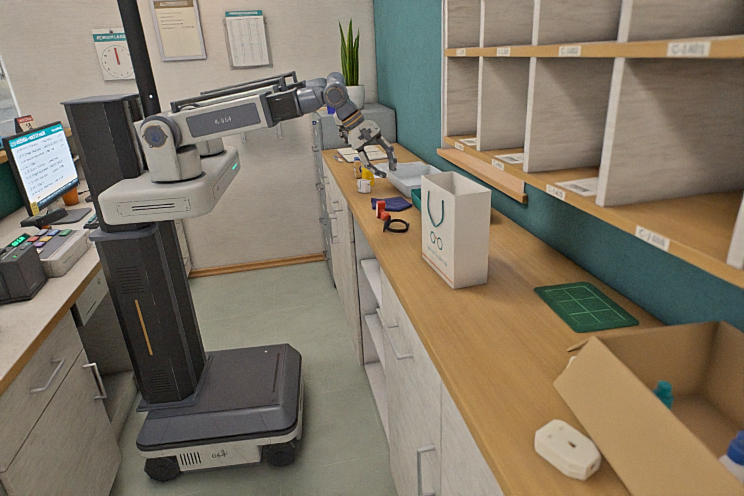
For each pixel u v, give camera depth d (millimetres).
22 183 1860
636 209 611
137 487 1678
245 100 1213
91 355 2058
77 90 2713
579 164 822
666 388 566
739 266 444
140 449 1611
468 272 1042
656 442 493
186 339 1673
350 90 2710
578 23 729
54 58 2633
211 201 1295
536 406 700
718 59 579
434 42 1904
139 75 1359
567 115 783
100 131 1325
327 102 1222
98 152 1346
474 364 800
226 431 1627
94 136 1328
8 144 1799
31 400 1191
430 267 1159
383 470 1686
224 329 2622
